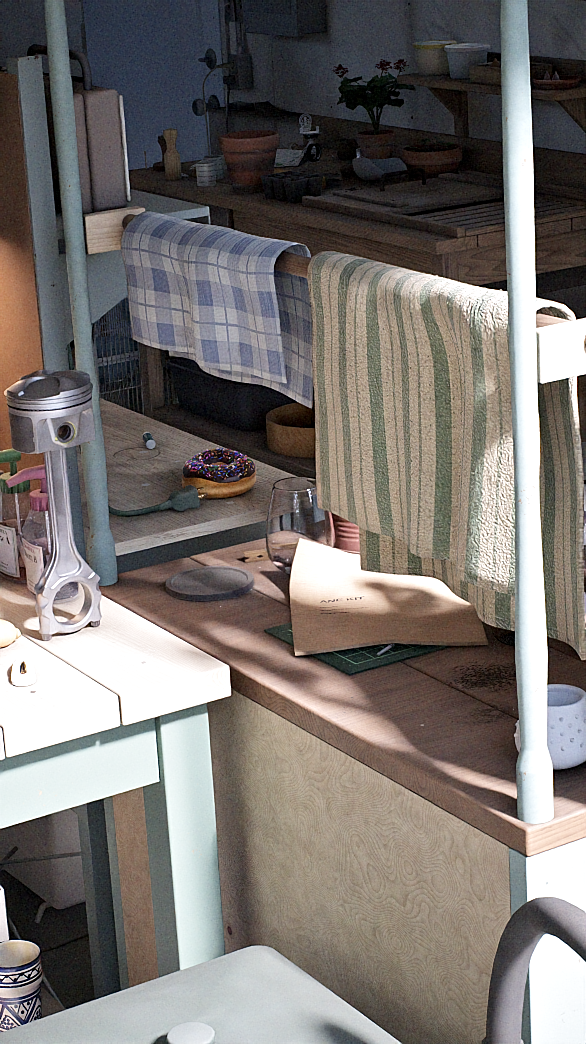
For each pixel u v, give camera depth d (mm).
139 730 2446
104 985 3008
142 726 2447
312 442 5526
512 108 1863
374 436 2251
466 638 2505
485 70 5233
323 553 2723
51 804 2408
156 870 2535
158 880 2536
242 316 2448
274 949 2540
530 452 1953
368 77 6123
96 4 7377
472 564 2123
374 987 2356
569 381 2050
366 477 2271
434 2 5792
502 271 4875
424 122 5940
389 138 5687
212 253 2460
